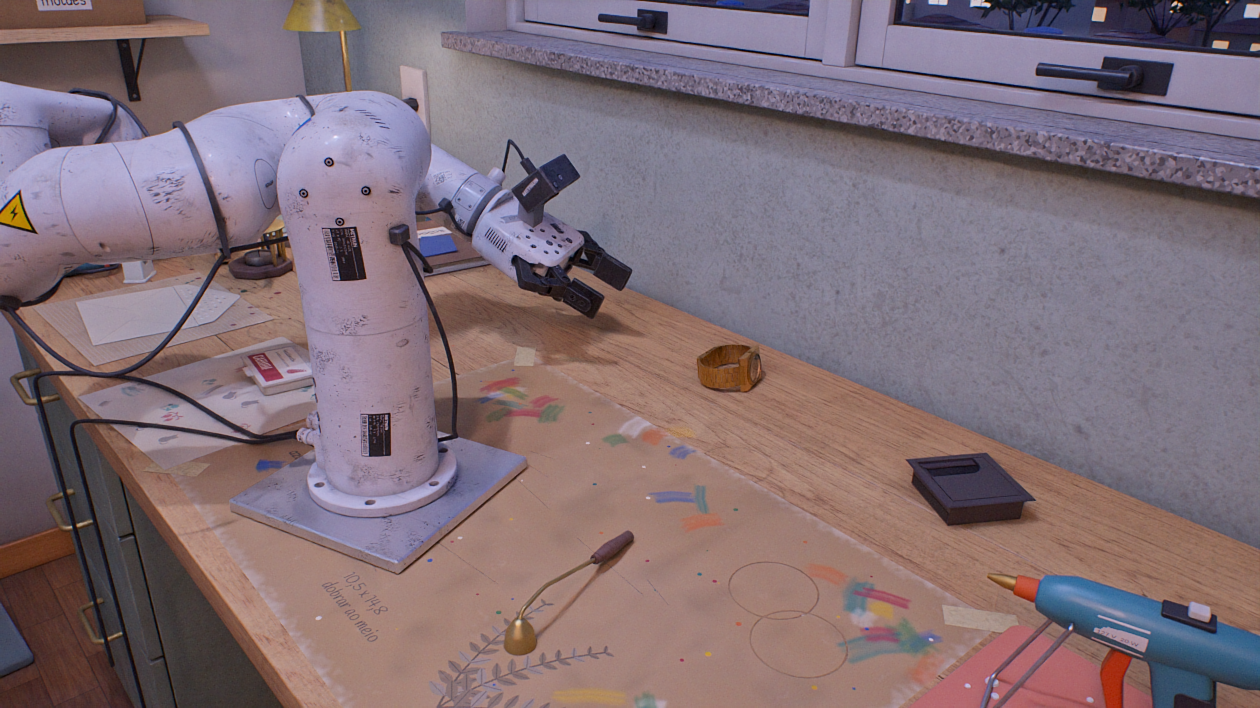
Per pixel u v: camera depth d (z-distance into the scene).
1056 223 0.834
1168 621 0.509
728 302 1.173
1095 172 0.797
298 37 1.908
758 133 1.064
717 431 0.924
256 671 1.298
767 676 0.619
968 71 0.951
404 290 0.709
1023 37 0.906
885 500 0.817
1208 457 0.790
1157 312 0.790
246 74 1.864
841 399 0.994
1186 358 0.782
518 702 0.594
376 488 0.761
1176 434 0.805
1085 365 0.848
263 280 1.290
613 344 1.114
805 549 0.748
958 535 0.771
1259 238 0.720
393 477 0.761
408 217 0.685
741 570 0.721
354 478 0.757
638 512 0.790
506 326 1.158
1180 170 0.721
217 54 1.817
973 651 0.646
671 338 1.135
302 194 0.649
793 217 1.058
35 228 0.661
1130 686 0.615
